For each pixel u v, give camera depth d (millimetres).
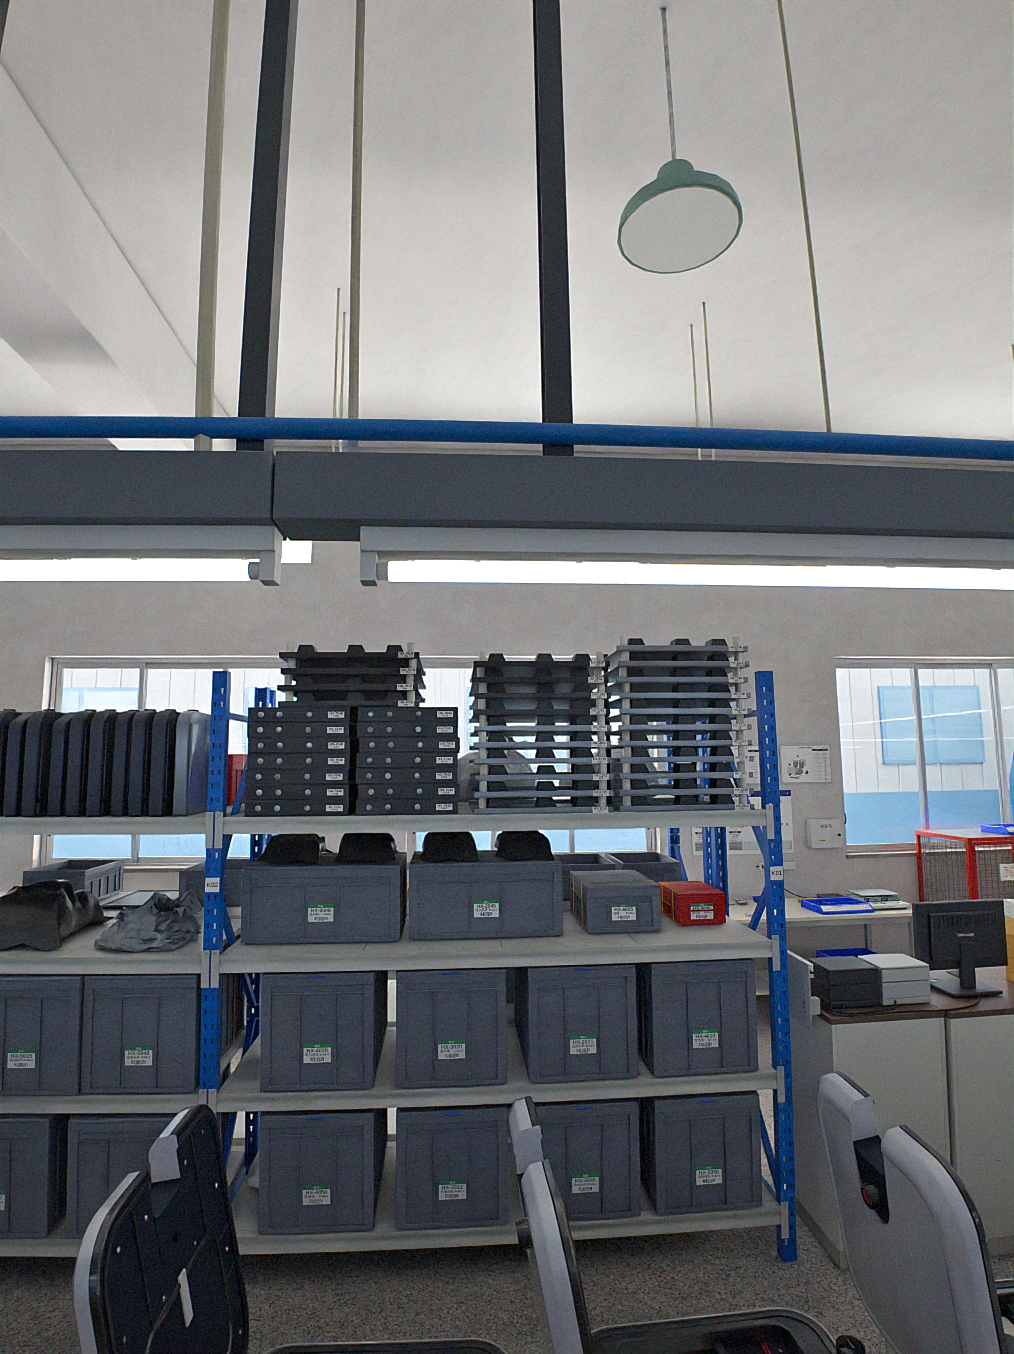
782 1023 2520
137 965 2399
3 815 2472
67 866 3572
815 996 2568
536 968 2489
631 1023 2487
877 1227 1376
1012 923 2778
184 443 4258
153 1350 1113
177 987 2403
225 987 2736
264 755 2543
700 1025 2508
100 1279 1015
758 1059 2609
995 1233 2388
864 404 4982
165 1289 1191
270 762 2541
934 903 2727
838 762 5590
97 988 2384
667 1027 2499
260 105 1046
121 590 5370
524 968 2608
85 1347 991
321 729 2571
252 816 2510
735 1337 1514
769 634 5685
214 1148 1501
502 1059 2442
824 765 5574
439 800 2569
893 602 5797
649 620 5629
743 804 2629
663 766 5488
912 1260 1257
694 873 5399
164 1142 1336
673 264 2316
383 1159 2755
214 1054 2375
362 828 2507
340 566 5512
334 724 2577
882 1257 1372
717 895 2833
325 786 2544
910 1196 1245
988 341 4183
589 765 2654
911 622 5786
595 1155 2427
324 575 5494
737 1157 2458
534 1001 2473
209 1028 2385
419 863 2674
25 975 2373
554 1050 2463
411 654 2609
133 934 2468
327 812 2532
